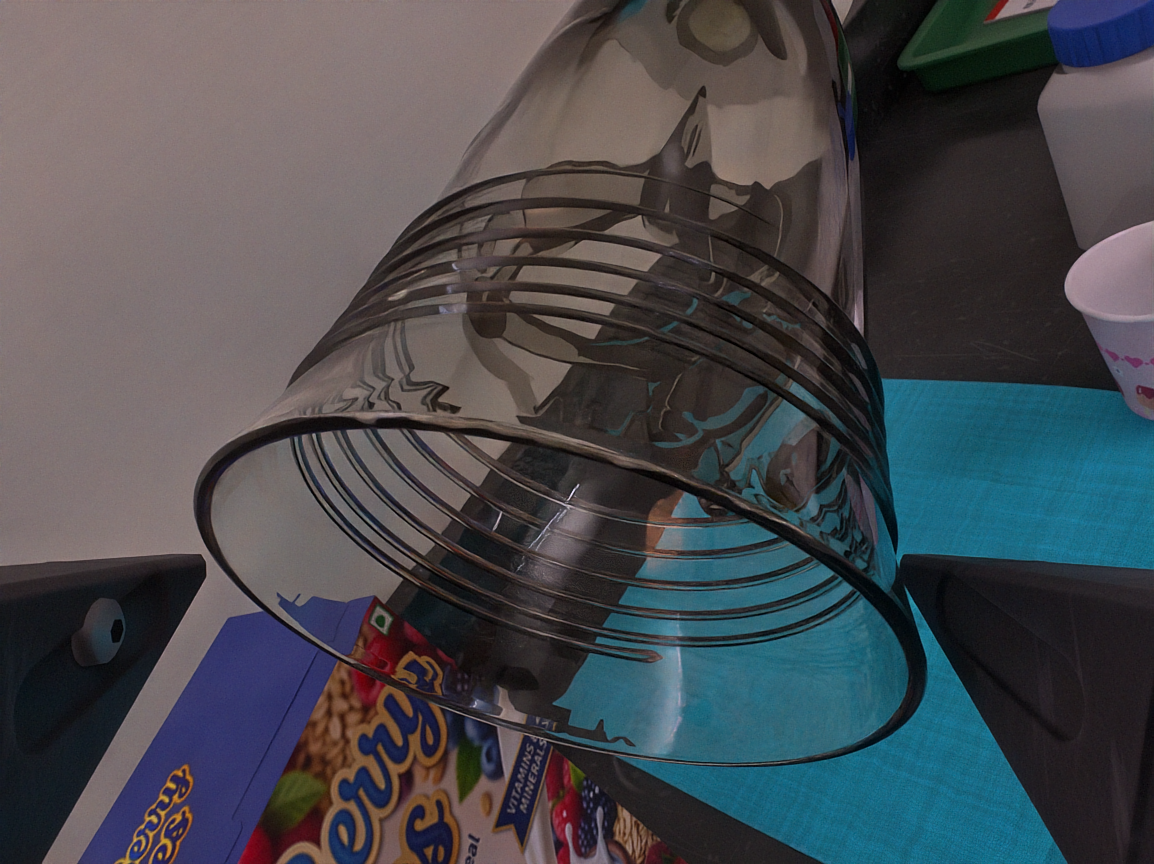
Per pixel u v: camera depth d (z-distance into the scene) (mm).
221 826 178
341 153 407
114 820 202
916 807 303
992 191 531
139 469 359
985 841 284
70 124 335
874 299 520
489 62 456
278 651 214
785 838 321
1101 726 65
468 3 445
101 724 75
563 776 254
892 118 666
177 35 357
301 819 182
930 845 292
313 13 393
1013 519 359
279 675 206
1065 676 71
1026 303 448
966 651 87
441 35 436
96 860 195
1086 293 358
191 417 371
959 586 89
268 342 391
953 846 288
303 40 391
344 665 200
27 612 64
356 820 193
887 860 296
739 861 326
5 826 62
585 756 400
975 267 490
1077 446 369
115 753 361
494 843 225
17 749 63
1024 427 392
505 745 237
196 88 363
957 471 395
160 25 353
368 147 415
